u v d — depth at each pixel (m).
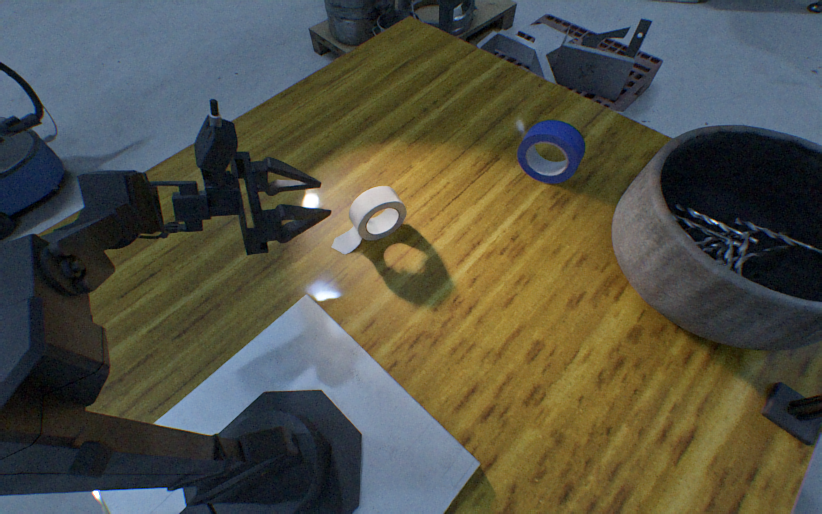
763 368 0.579
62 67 2.631
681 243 0.497
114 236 0.299
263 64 2.580
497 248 0.705
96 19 2.958
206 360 0.611
